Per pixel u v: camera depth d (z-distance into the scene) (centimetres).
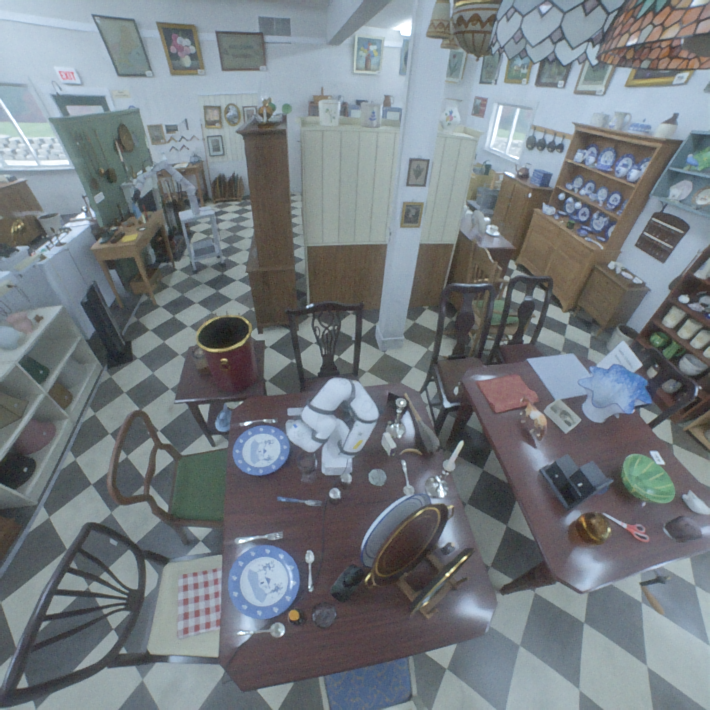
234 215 553.6
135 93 475.7
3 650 131.6
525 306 236.5
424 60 155.2
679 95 251.2
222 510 148.3
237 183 600.7
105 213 309.6
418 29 147.5
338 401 108.0
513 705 127.1
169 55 449.6
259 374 196.8
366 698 98.3
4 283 187.6
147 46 439.5
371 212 280.8
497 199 479.9
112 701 121.9
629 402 152.0
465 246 313.8
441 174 265.4
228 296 363.6
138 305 345.3
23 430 188.1
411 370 292.6
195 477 158.9
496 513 198.9
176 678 127.9
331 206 270.8
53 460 197.6
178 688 125.6
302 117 239.9
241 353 169.0
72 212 579.7
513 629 148.7
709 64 61.4
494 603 101.1
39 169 512.5
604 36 56.3
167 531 177.5
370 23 447.4
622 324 321.5
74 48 427.0
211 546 174.6
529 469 142.3
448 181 270.7
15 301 214.4
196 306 347.4
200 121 529.0
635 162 291.0
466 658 139.5
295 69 501.4
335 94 542.5
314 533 118.9
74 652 131.8
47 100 459.0
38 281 237.4
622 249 325.5
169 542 172.9
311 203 265.7
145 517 181.8
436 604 101.2
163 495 194.1
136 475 201.8
